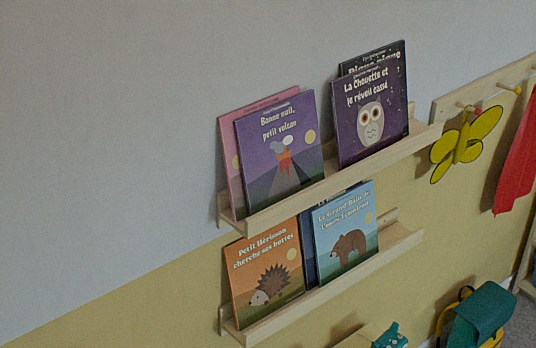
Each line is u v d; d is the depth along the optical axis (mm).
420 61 1903
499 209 2563
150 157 1453
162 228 1567
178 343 1786
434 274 2554
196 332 1813
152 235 1557
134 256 1550
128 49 1299
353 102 1728
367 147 1795
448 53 1972
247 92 1545
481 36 2044
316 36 1603
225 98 1512
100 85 1296
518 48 2218
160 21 1316
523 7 2128
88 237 1441
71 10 1187
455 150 2128
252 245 1771
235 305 1787
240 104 1548
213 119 1517
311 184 1707
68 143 1307
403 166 2083
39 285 1412
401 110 1862
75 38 1217
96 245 1465
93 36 1239
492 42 2099
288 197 1634
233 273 1756
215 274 1755
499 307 2605
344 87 1698
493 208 2481
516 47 2207
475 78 2126
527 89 2382
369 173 1782
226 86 1498
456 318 2618
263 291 1834
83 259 1458
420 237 2111
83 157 1344
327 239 1912
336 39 1650
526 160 2526
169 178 1513
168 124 1444
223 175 1615
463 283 2766
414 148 1865
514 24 2137
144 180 1470
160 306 1678
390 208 2143
